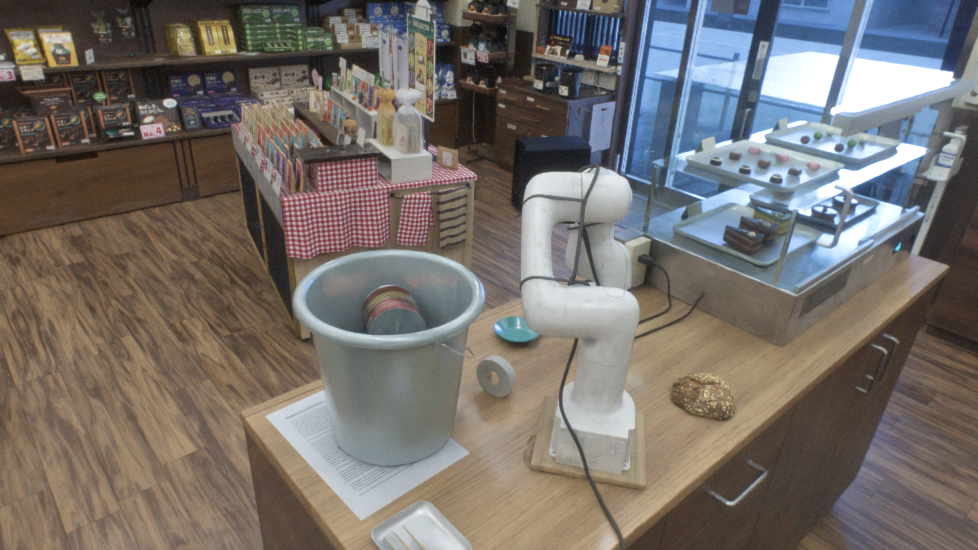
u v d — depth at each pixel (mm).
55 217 3831
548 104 4614
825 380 1371
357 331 1106
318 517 923
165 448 2253
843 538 2045
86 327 2906
